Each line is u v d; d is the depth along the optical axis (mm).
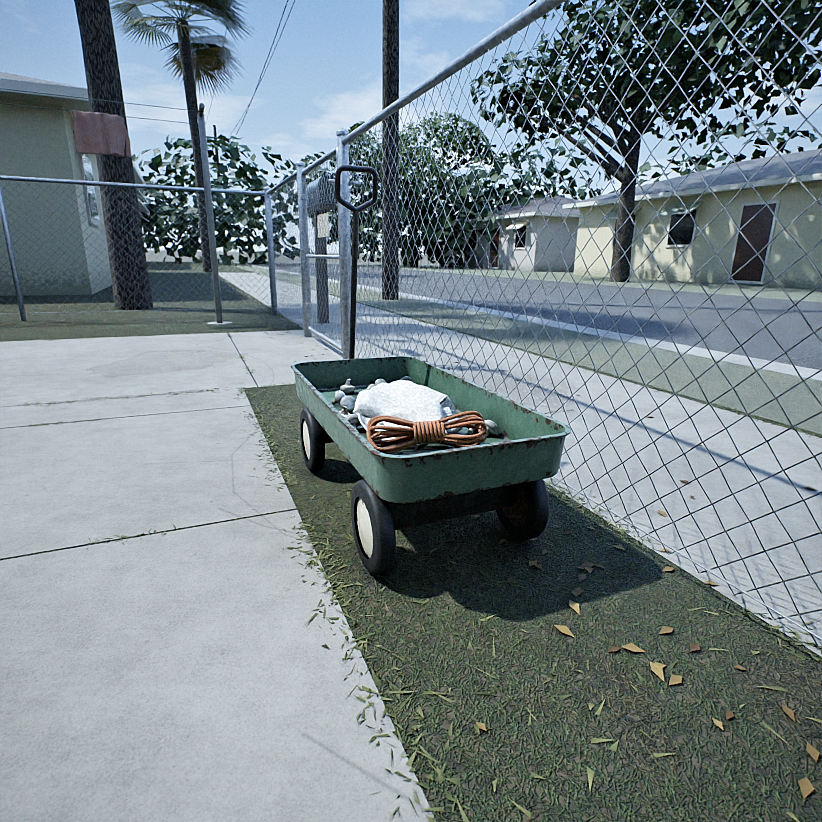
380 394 1343
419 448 1160
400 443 1127
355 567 1067
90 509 1285
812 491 1457
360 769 648
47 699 741
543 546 1157
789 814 604
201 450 1680
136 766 647
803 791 629
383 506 971
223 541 1153
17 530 1184
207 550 1118
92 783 625
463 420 1138
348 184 2709
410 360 1722
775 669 819
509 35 1337
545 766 657
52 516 1249
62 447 1685
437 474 908
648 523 1265
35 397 2248
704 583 1034
